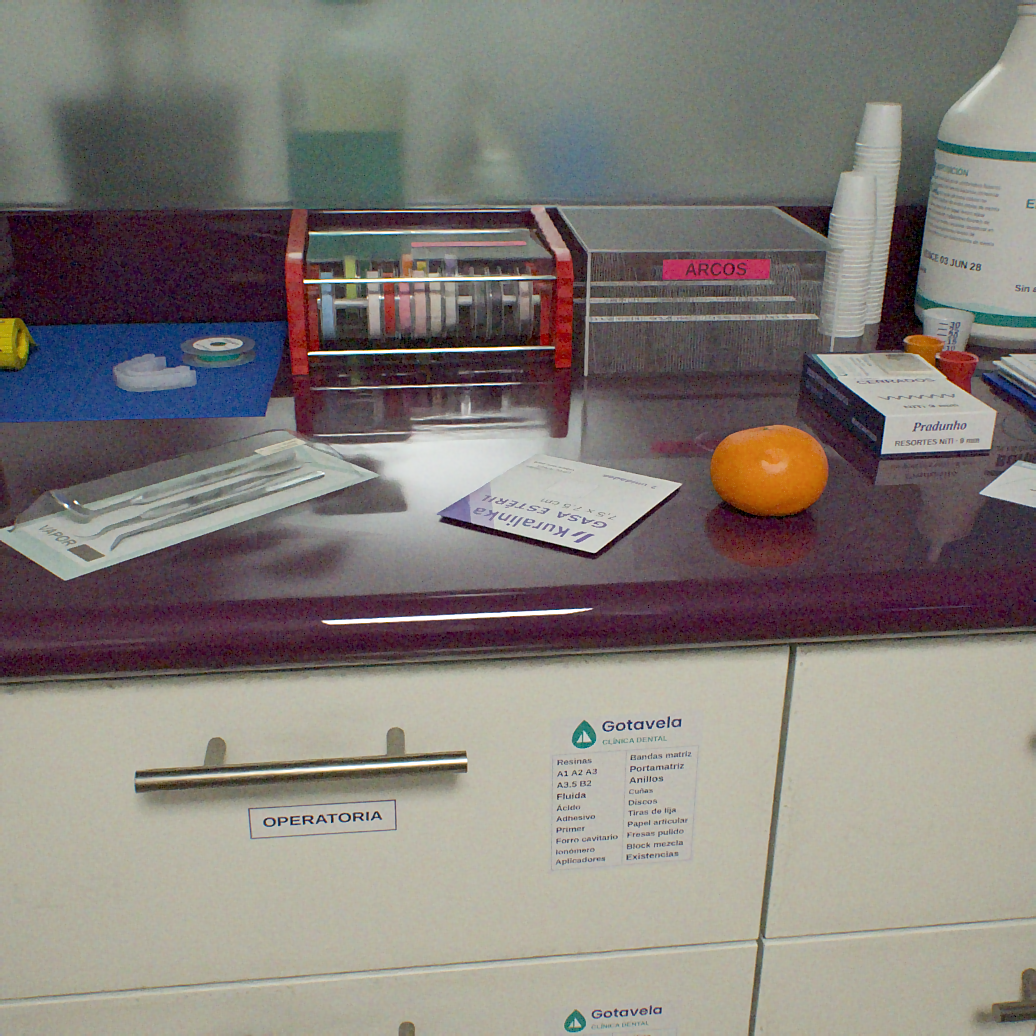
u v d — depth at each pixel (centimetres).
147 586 64.5
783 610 65.8
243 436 85.8
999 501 77.0
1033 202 103.5
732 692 70.1
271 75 109.4
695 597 65.4
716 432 88.0
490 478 79.2
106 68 107.5
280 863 70.9
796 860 75.6
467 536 70.9
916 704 72.1
